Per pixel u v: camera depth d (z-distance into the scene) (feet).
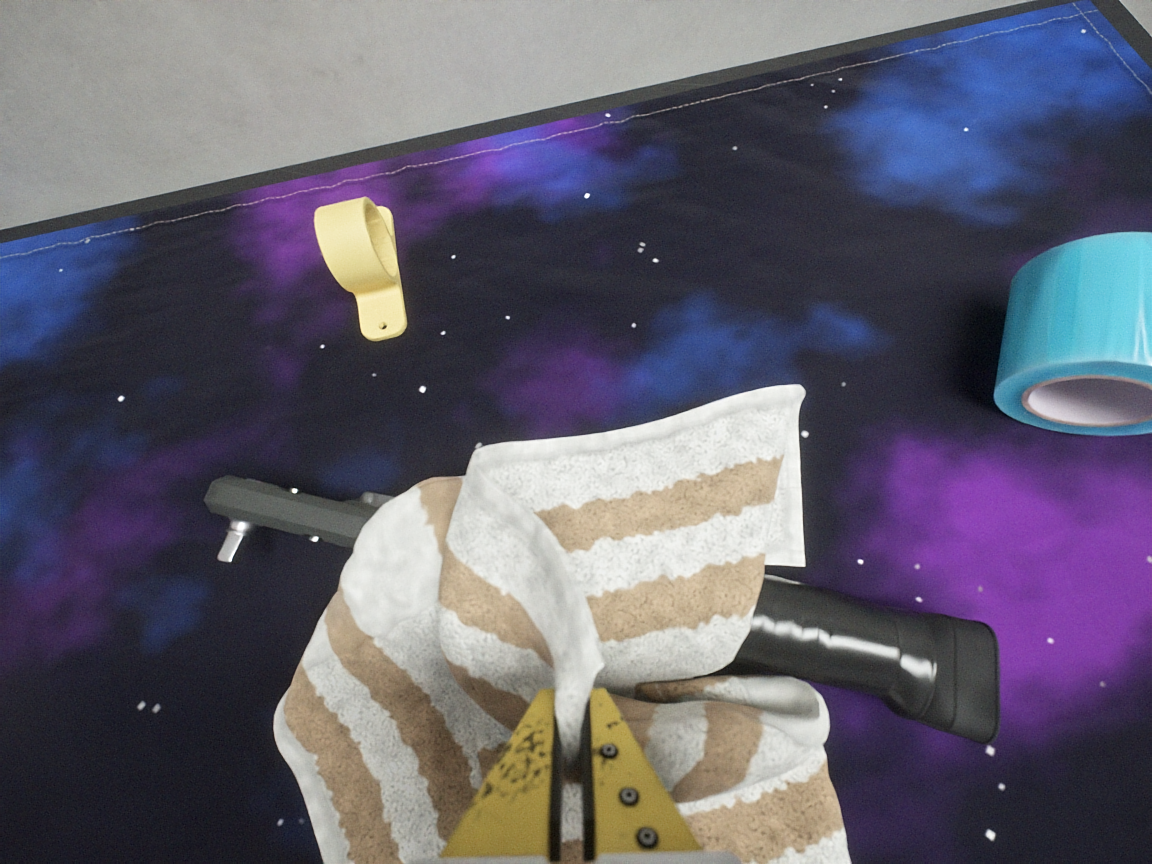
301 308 0.771
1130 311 0.521
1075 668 0.564
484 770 0.531
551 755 0.321
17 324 0.788
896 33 0.900
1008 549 0.608
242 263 0.804
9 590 0.653
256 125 0.816
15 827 0.566
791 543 0.616
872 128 0.829
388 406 0.709
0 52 0.656
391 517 0.520
